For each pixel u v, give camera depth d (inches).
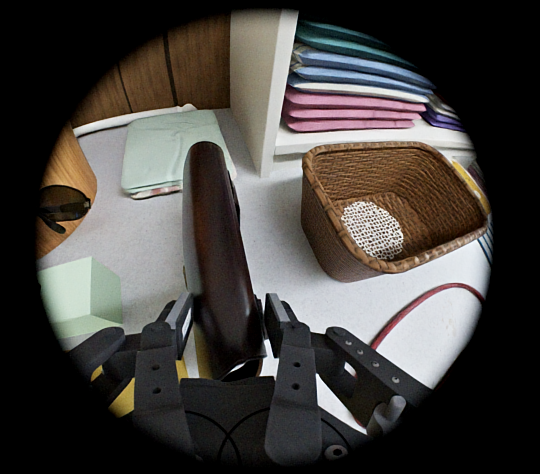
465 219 10.19
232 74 14.72
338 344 3.17
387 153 11.02
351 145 9.87
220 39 13.42
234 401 2.09
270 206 12.63
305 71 9.48
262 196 12.97
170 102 16.48
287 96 11.09
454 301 10.59
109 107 14.81
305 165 8.66
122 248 10.20
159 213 11.53
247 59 10.69
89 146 14.00
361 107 12.13
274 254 10.98
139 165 11.43
